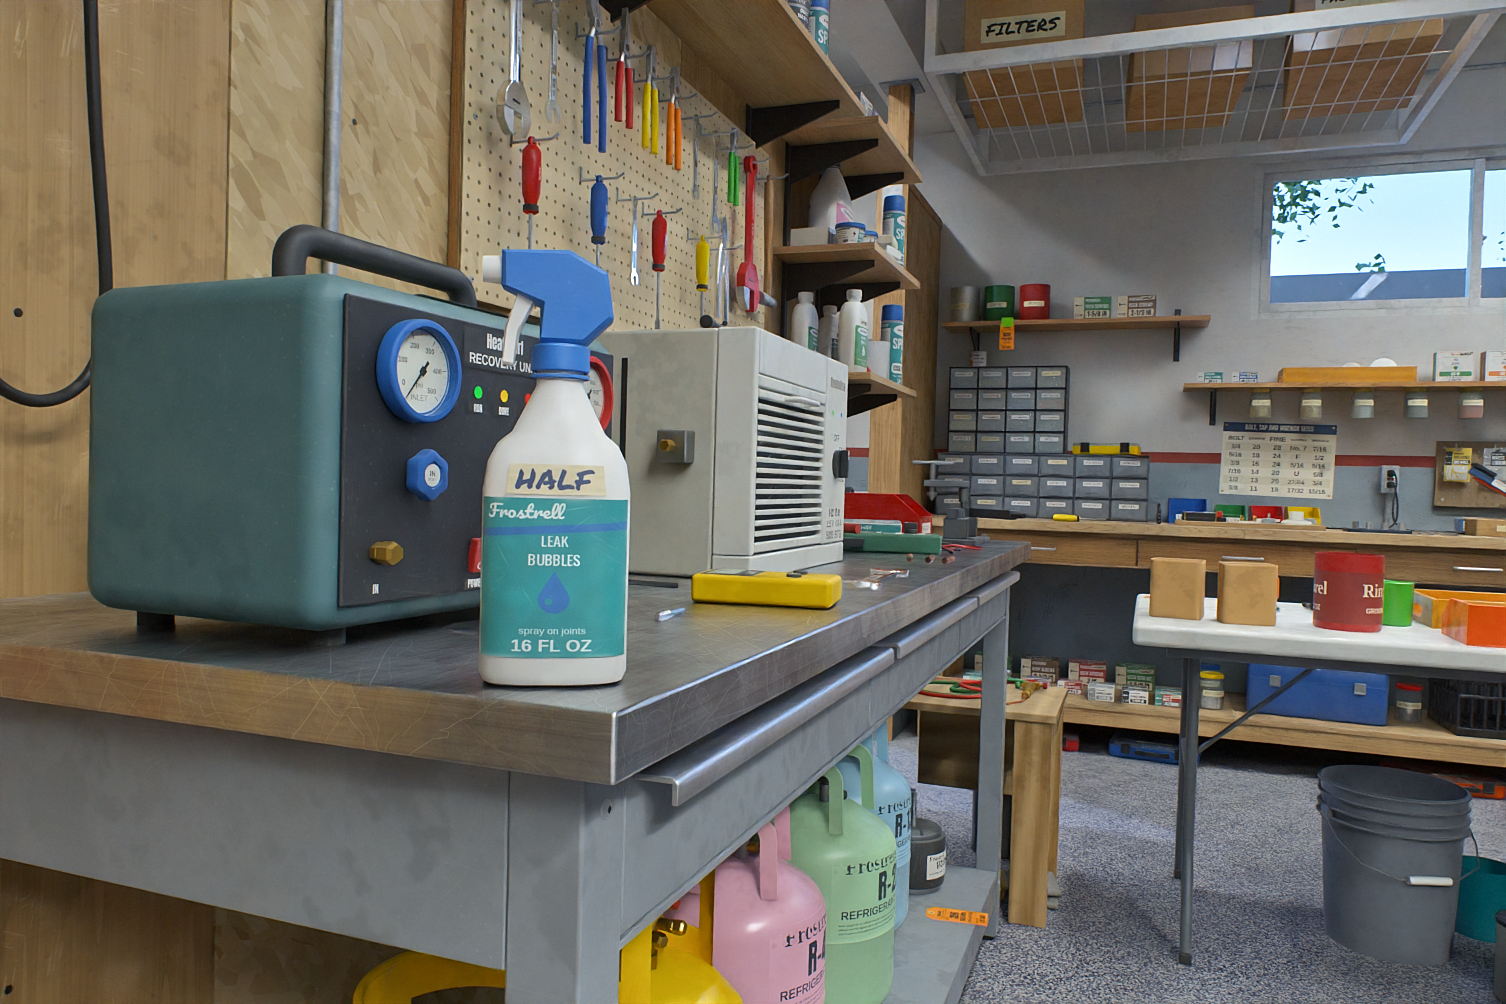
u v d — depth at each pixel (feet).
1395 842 7.528
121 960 3.393
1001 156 15.421
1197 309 14.497
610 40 6.010
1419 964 7.539
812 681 3.153
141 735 2.315
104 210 3.061
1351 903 7.753
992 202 15.472
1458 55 10.471
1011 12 11.613
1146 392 14.740
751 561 4.123
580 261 1.969
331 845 2.129
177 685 2.098
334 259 2.686
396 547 2.294
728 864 4.693
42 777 2.428
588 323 1.974
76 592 3.172
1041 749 7.982
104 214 3.061
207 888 2.250
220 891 2.237
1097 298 14.393
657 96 6.279
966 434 15.609
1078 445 15.070
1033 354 15.282
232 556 2.295
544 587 1.918
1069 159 14.359
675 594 3.580
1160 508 13.278
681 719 1.997
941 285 15.749
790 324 9.399
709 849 2.510
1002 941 7.741
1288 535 12.286
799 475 4.991
